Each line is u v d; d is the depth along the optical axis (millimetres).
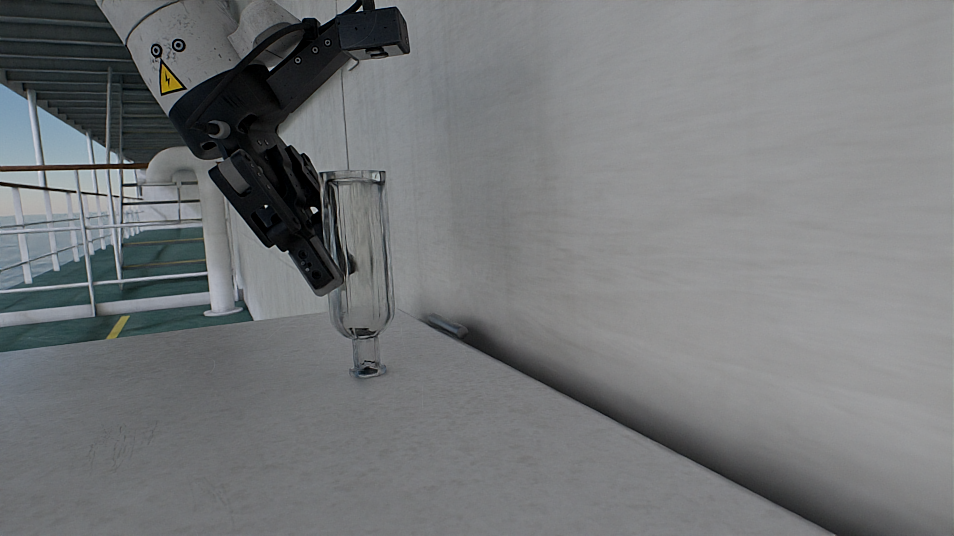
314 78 407
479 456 301
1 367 522
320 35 401
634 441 310
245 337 593
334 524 245
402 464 296
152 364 508
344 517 250
